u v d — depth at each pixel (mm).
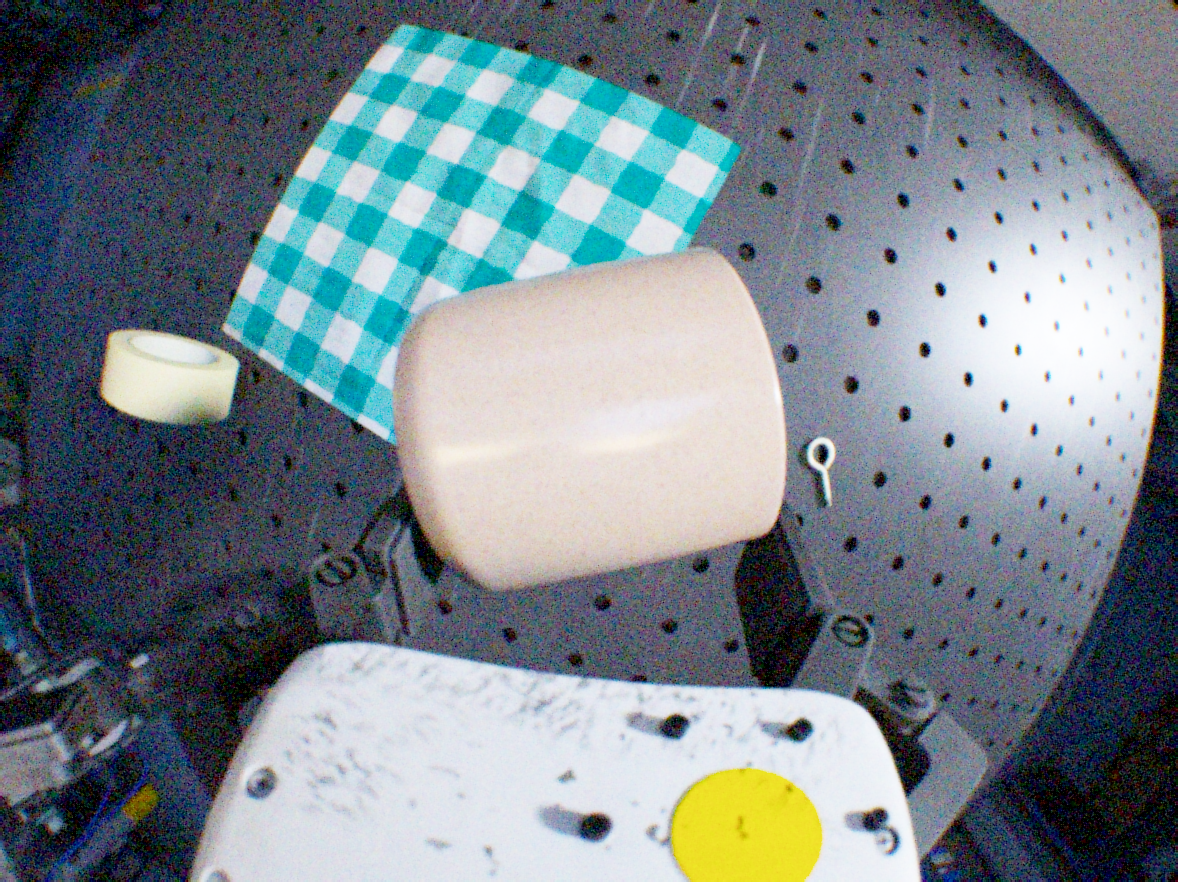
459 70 290
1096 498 295
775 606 103
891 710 73
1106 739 1236
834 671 76
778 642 98
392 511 103
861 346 300
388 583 96
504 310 102
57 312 339
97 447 351
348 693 58
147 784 1627
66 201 1202
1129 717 1210
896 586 318
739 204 294
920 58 260
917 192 281
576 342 95
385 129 298
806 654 85
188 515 354
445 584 337
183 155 308
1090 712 1216
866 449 308
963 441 302
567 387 93
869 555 317
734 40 275
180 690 61
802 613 92
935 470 306
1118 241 255
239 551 347
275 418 330
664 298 97
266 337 322
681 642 332
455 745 53
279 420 330
